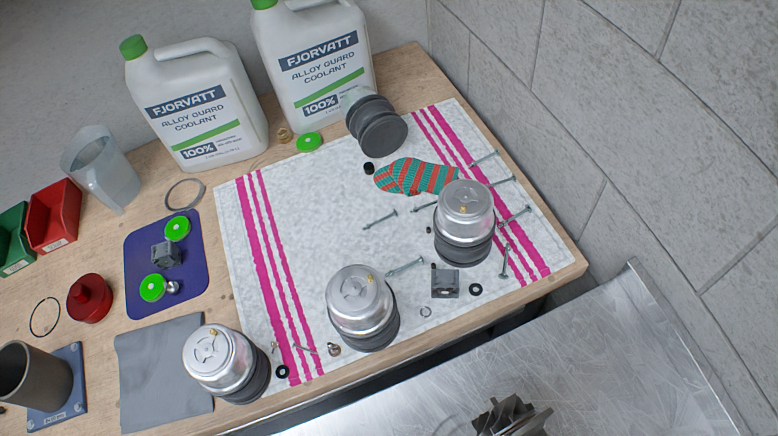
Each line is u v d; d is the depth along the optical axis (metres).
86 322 0.642
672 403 0.491
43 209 0.780
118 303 0.667
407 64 0.921
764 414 0.396
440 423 0.516
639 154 0.490
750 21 0.277
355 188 0.744
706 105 0.362
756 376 0.398
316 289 0.648
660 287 0.540
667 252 0.503
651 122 0.449
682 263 0.481
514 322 0.840
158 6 0.673
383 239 0.685
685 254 0.470
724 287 0.420
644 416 0.488
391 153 0.776
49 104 0.703
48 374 0.532
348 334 0.533
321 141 0.808
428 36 0.975
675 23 0.354
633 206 0.540
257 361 0.540
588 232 0.676
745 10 0.277
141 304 0.658
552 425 0.499
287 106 0.764
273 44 0.653
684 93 0.384
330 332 0.610
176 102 0.656
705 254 0.436
